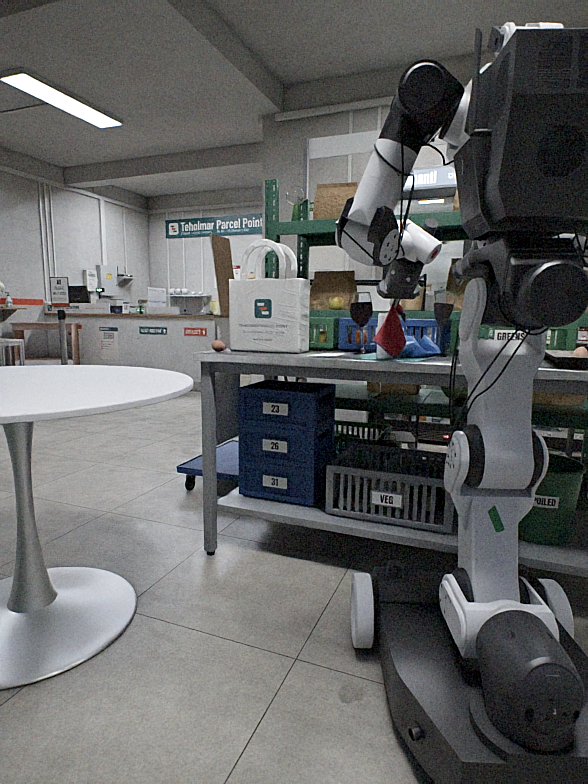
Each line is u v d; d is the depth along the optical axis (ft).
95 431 12.956
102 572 5.874
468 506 3.736
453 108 3.165
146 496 8.426
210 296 27.287
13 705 3.933
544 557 5.151
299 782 3.314
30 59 12.790
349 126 13.549
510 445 3.459
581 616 5.187
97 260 24.743
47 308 21.913
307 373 5.519
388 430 8.452
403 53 12.290
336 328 6.563
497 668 2.997
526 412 3.484
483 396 3.503
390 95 13.091
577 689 2.790
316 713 3.888
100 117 16.203
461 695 3.355
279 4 10.398
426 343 5.592
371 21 10.964
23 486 4.741
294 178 14.392
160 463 10.275
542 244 3.039
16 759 3.460
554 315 2.811
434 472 6.721
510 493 3.718
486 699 3.124
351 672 4.338
